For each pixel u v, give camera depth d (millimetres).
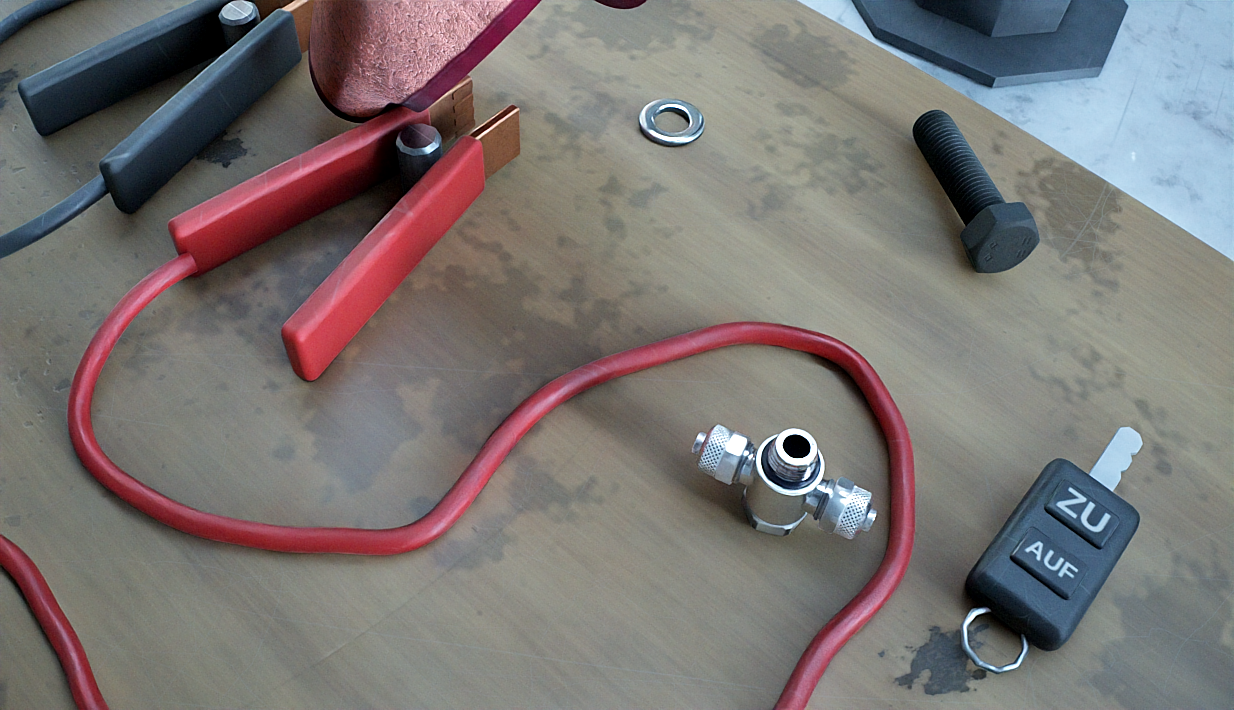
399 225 334
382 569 296
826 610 294
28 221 364
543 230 367
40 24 425
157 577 292
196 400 325
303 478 311
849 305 354
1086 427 330
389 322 344
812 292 356
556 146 390
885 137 399
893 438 318
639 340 343
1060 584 283
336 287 320
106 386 327
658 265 360
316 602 290
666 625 290
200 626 285
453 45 322
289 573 295
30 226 344
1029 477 319
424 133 355
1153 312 357
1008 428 329
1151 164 656
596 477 315
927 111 388
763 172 386
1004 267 361
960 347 346
